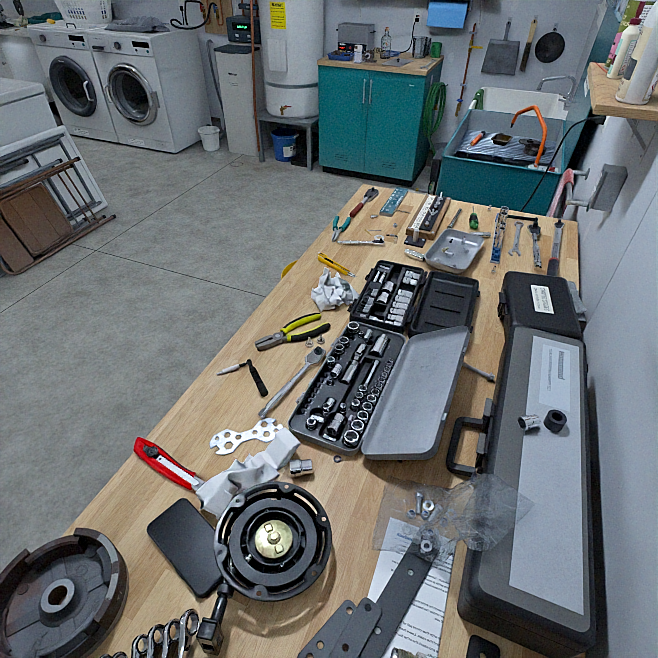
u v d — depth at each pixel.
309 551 0.645
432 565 0.663
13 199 2.736
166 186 3.759
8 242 2.708
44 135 2.998
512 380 0.811
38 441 1.859
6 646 0.571
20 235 2.743
